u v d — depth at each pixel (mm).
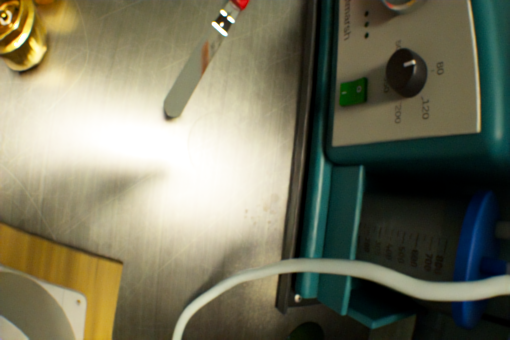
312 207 288
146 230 243
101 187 224
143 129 241
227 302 279
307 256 284
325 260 172
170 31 251
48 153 202
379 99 213
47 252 194
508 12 162
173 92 229
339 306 251
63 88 207
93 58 219
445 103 155
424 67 167
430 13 167
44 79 198
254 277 223
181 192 258
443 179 252
